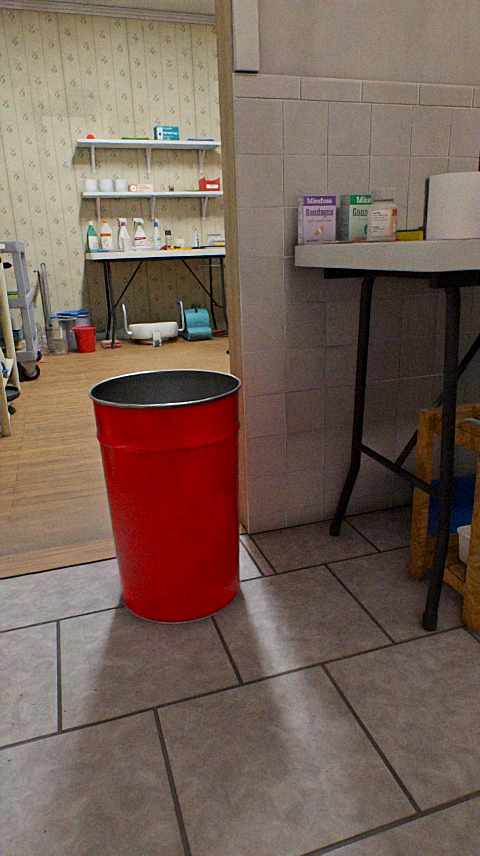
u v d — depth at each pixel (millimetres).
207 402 1048
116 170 4716
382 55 1289
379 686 991
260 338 1382
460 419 1124
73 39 4364
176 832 755
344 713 937
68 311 4691
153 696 986
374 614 1184
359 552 1423
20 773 849
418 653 1067
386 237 991
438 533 1111
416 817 765
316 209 1260
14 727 932
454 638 1104
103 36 4419
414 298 1482
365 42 1269
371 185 1358
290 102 1247
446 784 808
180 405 1018
